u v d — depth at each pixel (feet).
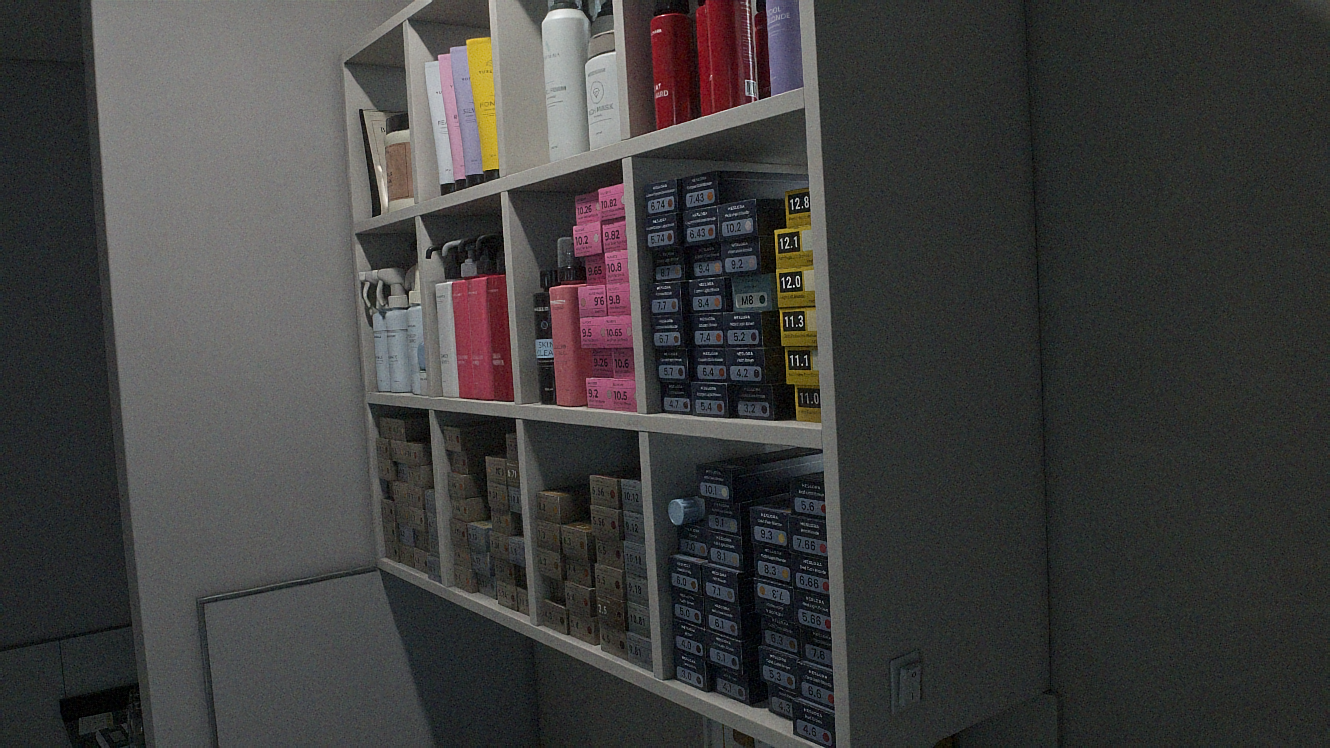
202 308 4.660
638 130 3.100
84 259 8.653
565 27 3.461
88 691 8.667
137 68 4.477
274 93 4.836
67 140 8.556
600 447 3.981
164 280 4.562
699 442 3.253
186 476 4.627
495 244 4.275
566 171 3.386
